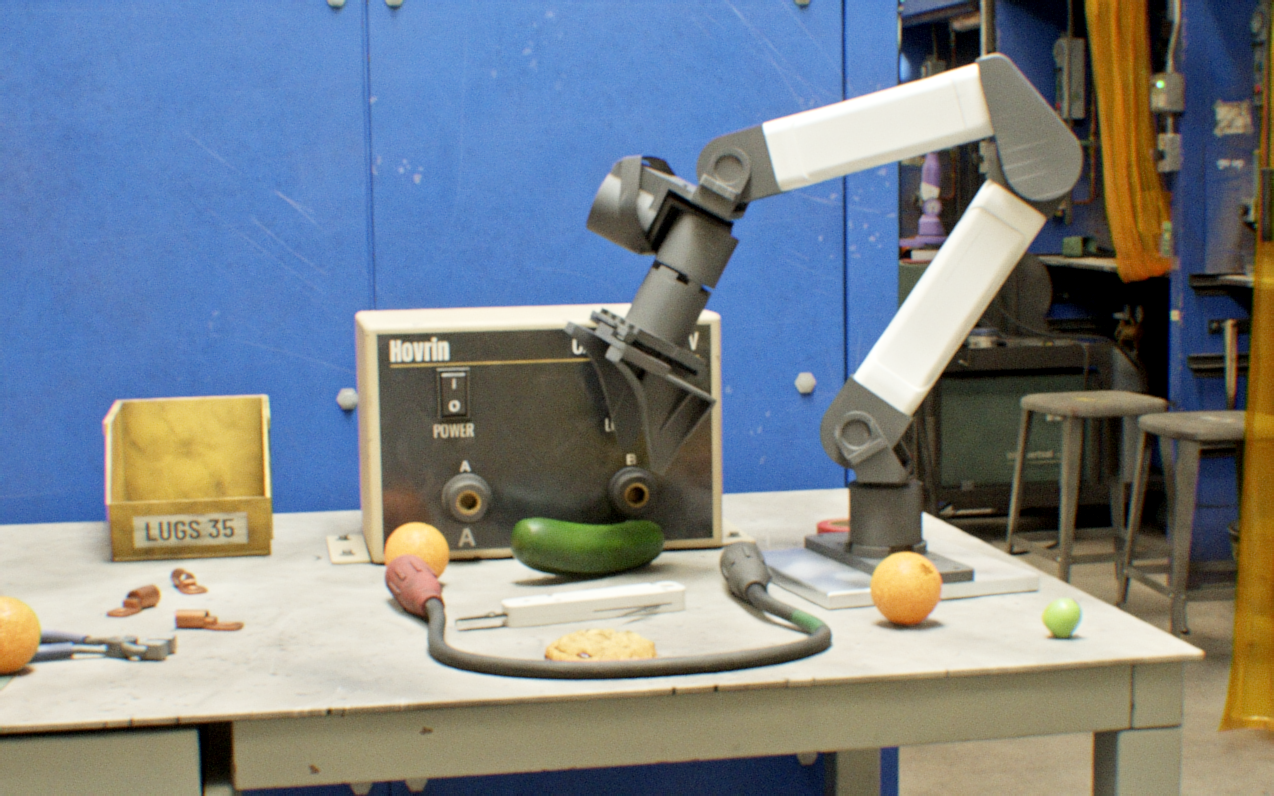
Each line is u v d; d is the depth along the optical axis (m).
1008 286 6.867
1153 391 7.335
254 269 2.154
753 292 2.251
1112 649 1.468
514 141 2.187
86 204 2.116
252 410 2.087
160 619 1.622
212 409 2.080
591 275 2.217
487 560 1.852
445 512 1.825
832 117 1.674
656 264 1.733
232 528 1.872
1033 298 6.930
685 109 2.215
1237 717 4.562
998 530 6.987
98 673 1.446
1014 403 6.737
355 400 2.186
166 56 2.114
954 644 1.494
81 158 2.110
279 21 2.130
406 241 2.178
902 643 1.500
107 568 1.840
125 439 2.068
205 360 2.155
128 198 2.123
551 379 1.836
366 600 1.685
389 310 2.183
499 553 1.846
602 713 1.391
